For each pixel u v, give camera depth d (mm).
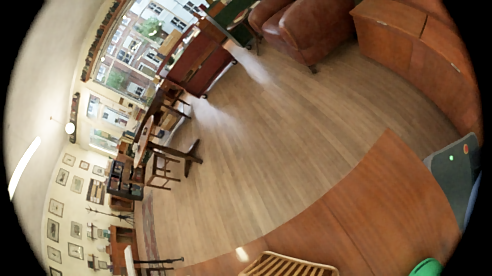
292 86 1223
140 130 2150
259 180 1114
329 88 969
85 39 1598
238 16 1317
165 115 2573
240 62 2026
